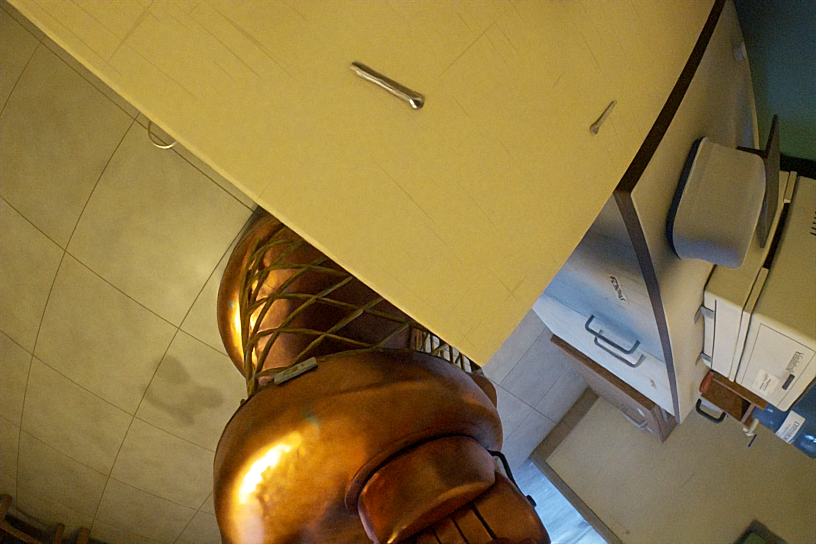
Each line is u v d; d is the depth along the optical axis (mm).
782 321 286
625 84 168
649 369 653
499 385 1400
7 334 540
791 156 350
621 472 1366
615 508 1272
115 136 566
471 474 260
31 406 621
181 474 938
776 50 243
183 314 786
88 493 790
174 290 756
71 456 728
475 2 118
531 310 1307
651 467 1265
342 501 295
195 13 81
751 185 212
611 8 144
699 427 1185
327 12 100
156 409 830
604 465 1456
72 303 631
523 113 148
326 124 117
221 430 948
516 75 139
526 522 221
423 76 124
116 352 728
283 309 695
